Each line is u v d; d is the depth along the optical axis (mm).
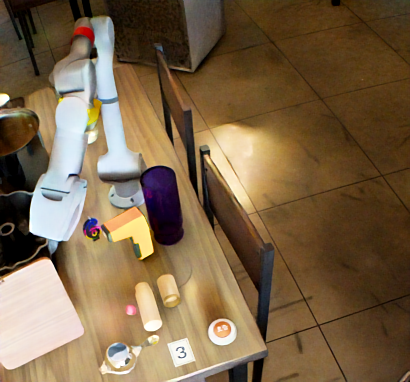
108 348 1233
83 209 1494
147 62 2922
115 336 1284
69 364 1269
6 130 1490
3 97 1726
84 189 1091
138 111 1662
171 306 1292
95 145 1615
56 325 1233
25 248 1416
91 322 1313
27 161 1402
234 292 1287
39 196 1057
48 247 1346
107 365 1234
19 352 1251
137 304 1316
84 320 1320
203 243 1369
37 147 1405
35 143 1391
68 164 1034
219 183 1292
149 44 3008
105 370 1245
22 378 1273
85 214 1483
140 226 1274
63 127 1012
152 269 1357
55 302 1173
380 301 2018
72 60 986
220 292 1293
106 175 1390
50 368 1273
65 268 1405
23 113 1438
